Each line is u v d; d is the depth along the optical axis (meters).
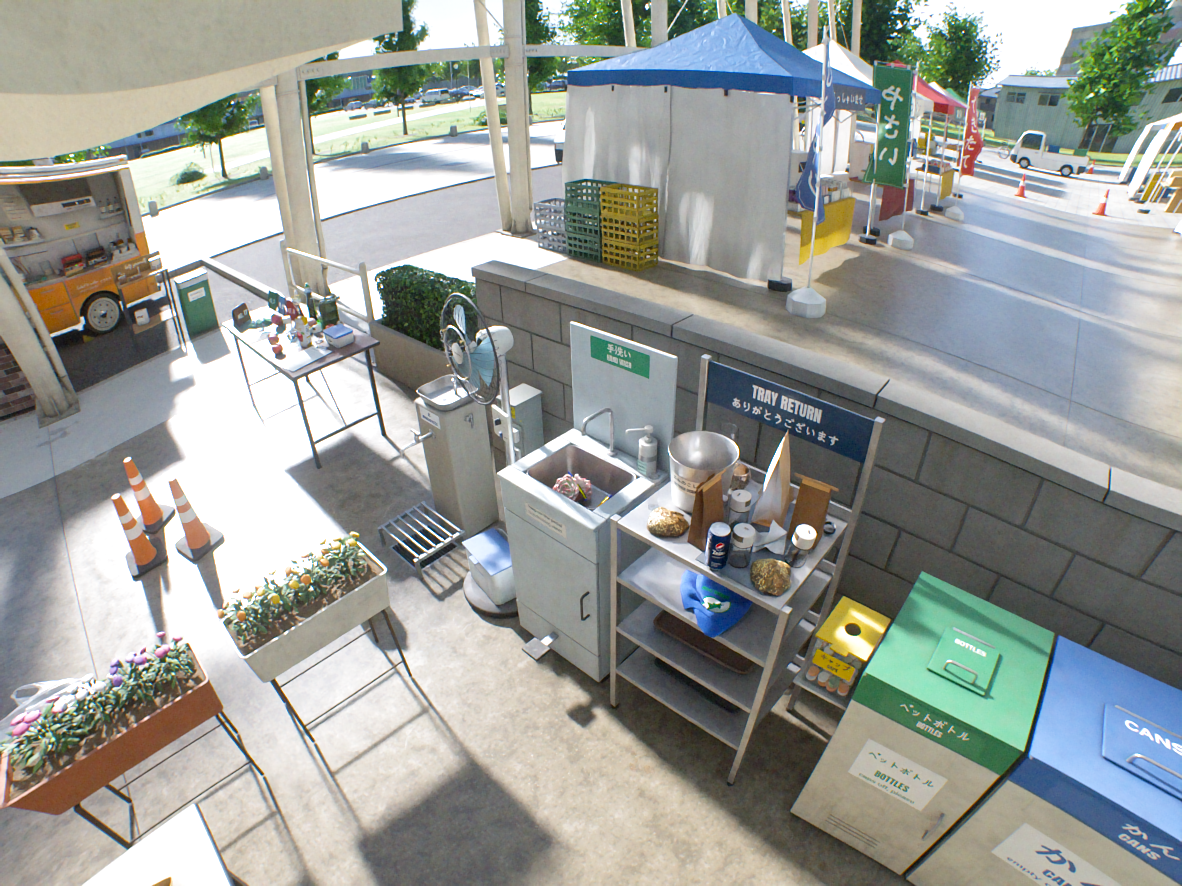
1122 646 1.489
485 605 2.748
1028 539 1.621
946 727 1.238
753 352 2.096
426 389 2.961
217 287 7.465
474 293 3.920
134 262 5.358
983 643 1.371
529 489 2.131
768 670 1.606
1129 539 1.380
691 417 2.443
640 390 2.120
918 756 1.333
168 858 1.120
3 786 1.361
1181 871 0.973
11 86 0.128
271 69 0.330
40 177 5.145
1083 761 1.062
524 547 2.330
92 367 5.492
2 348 4.352
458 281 4.240
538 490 2.125
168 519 3.301
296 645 1.975
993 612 1.465
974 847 1.303
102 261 6.085
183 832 1.170
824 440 1.694
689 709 2.008
